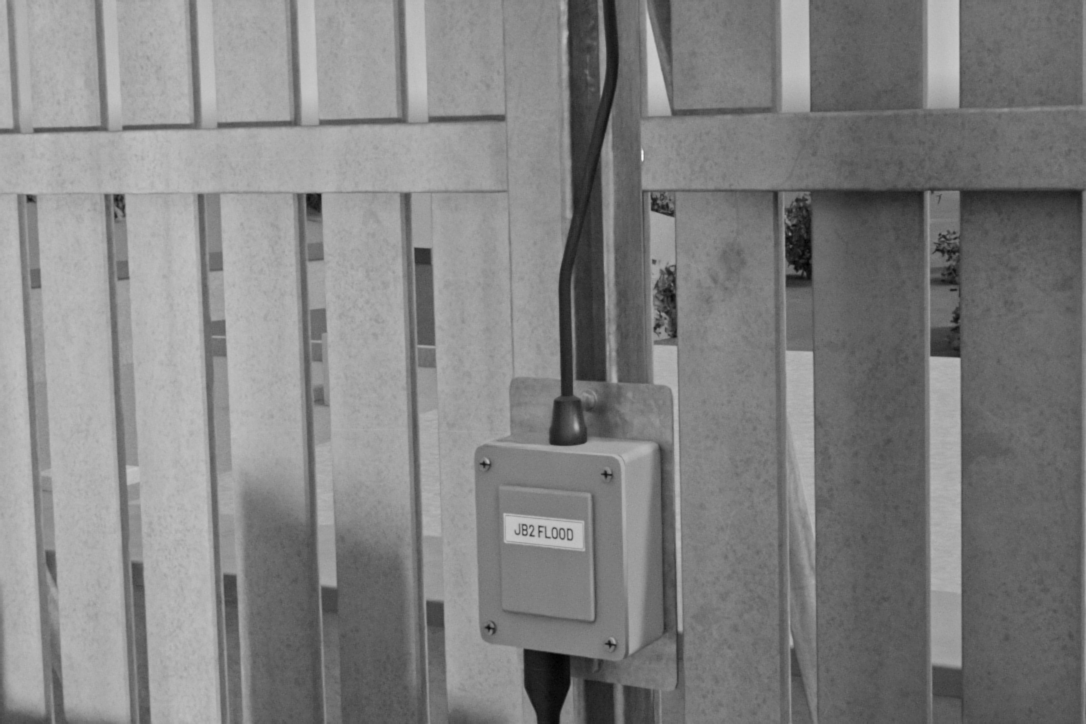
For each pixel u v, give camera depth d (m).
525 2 1.473
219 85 1.754
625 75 1.239
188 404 1.814
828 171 1.424
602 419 1.246
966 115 1.366
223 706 1.840
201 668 1.840
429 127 1.604
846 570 1.482
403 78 1.658
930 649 1.467
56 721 3.532
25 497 1.940
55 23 1.852
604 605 1.193
